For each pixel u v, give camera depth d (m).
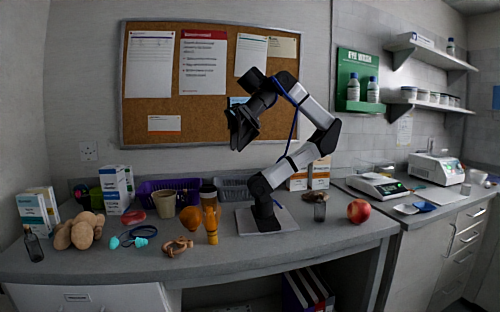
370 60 1.258
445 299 1.150
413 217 0.809
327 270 1.315
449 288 1.129
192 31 0.866
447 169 1.189
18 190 0.490
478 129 1.701
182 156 0.970
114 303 0.415
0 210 0.389
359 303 1.015
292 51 1.072
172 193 0.763
